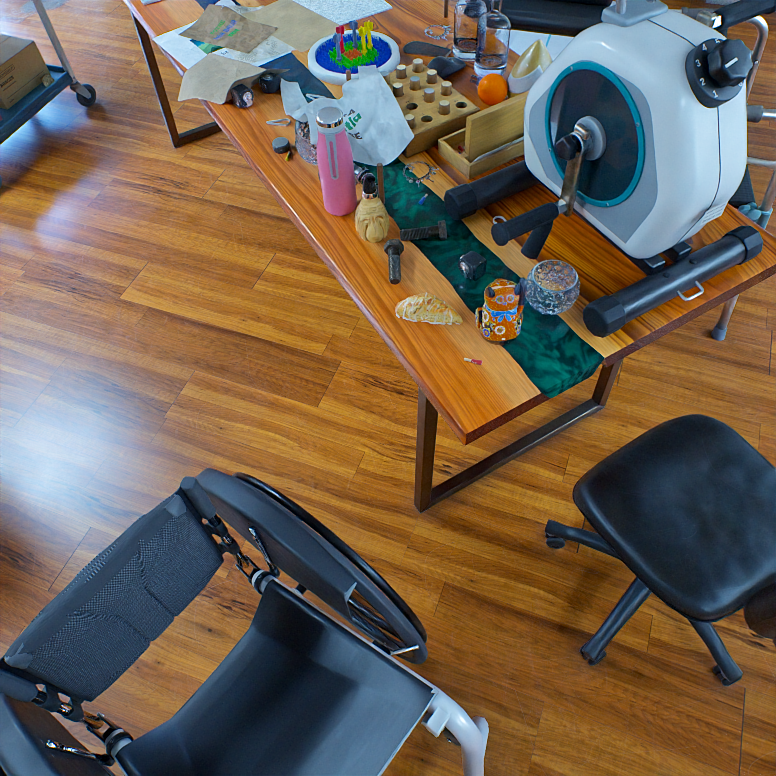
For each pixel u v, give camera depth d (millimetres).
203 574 1166
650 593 1545
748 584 1227
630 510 1313
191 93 1711
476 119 1383
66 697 1582
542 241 1233
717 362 2072
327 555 1113
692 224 1106
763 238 1311
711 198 1049
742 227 1246
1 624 1689
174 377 2125
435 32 1826
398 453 1930
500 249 1323
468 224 1370
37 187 2722
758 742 1469
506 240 1163
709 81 939
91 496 1890
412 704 1041
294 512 1217
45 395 2104
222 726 1156
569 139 1085
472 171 1440
